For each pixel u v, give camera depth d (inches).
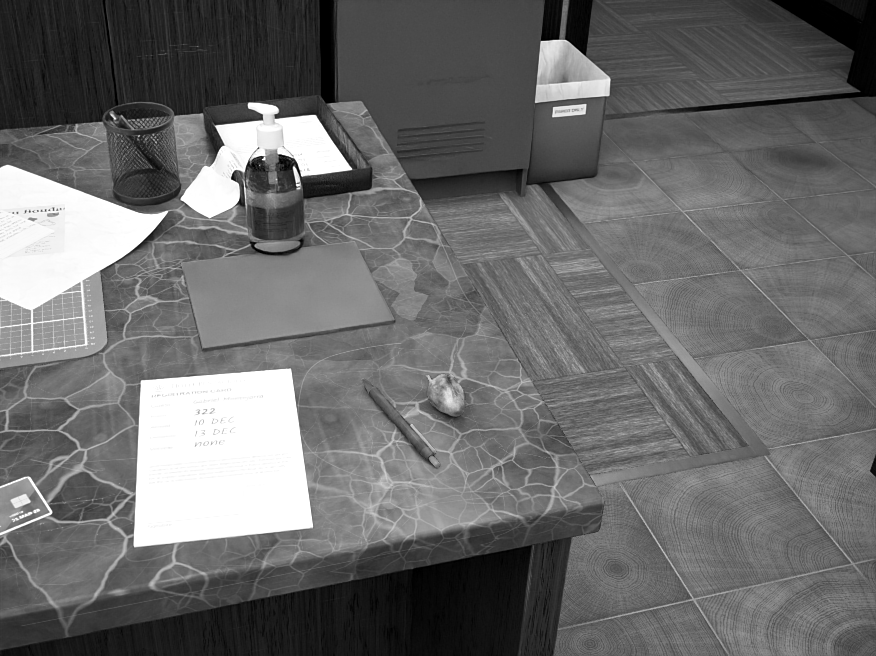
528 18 110.09
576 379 94.95
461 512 36.09
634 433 89.28
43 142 57.28
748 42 166.83
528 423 40.02
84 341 42.85
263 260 48.24
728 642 72.06
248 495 36.26
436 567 53.96
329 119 59.31
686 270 110.78
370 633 60.73
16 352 42.08
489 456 38.44
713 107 145.51
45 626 32.54
